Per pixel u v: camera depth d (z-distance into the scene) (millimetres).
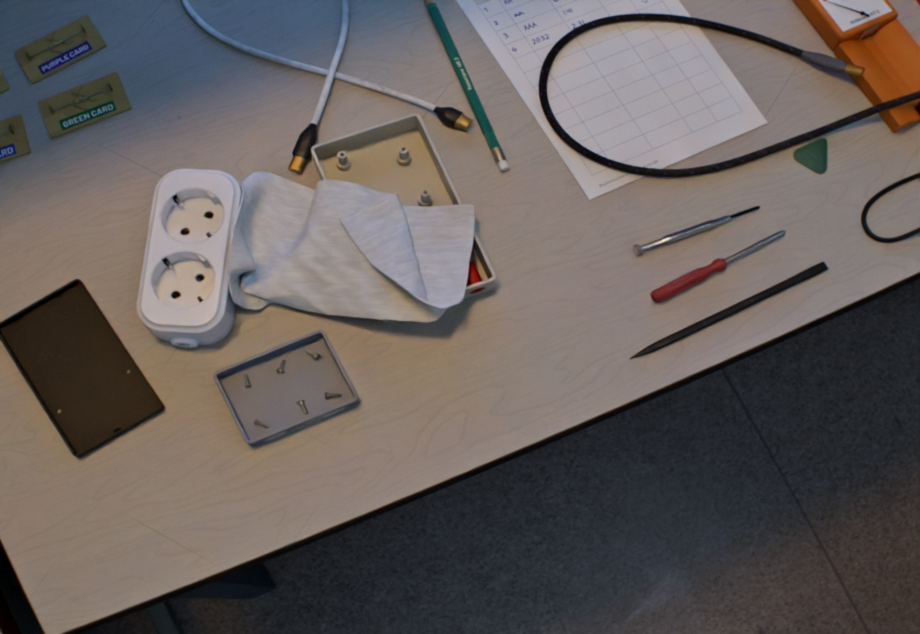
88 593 757
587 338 807
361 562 1644
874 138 850
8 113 846
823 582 1643
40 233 822
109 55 858
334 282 795
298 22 867
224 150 839
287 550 780
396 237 794
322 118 846
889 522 1666
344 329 807
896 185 837
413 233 808
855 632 1623
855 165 844
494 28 866
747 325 811
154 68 856
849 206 835
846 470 1686
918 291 1758
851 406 1711
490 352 804
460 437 789
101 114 844
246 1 871
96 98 847
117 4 870
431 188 831
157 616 1431
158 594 758
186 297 788
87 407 788
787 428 1701
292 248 810
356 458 784
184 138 841
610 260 822
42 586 757
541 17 869
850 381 1720
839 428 1702
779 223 831
